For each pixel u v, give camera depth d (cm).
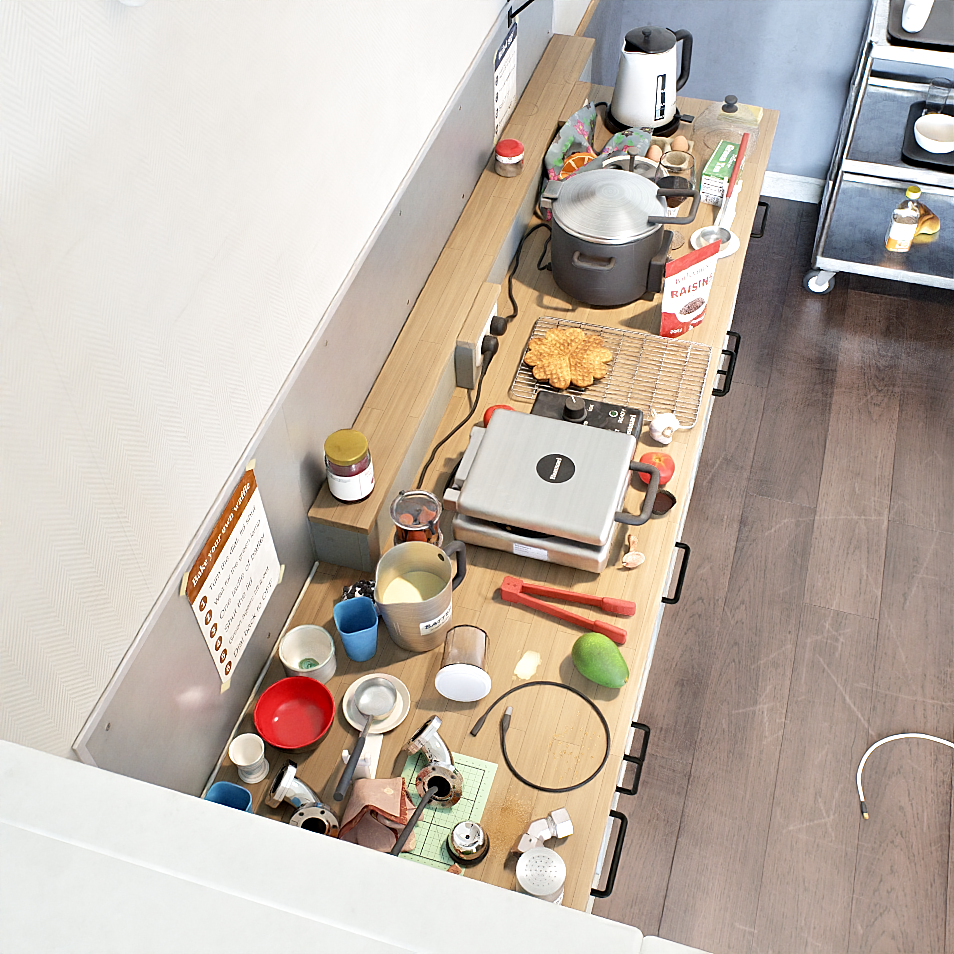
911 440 329.4
